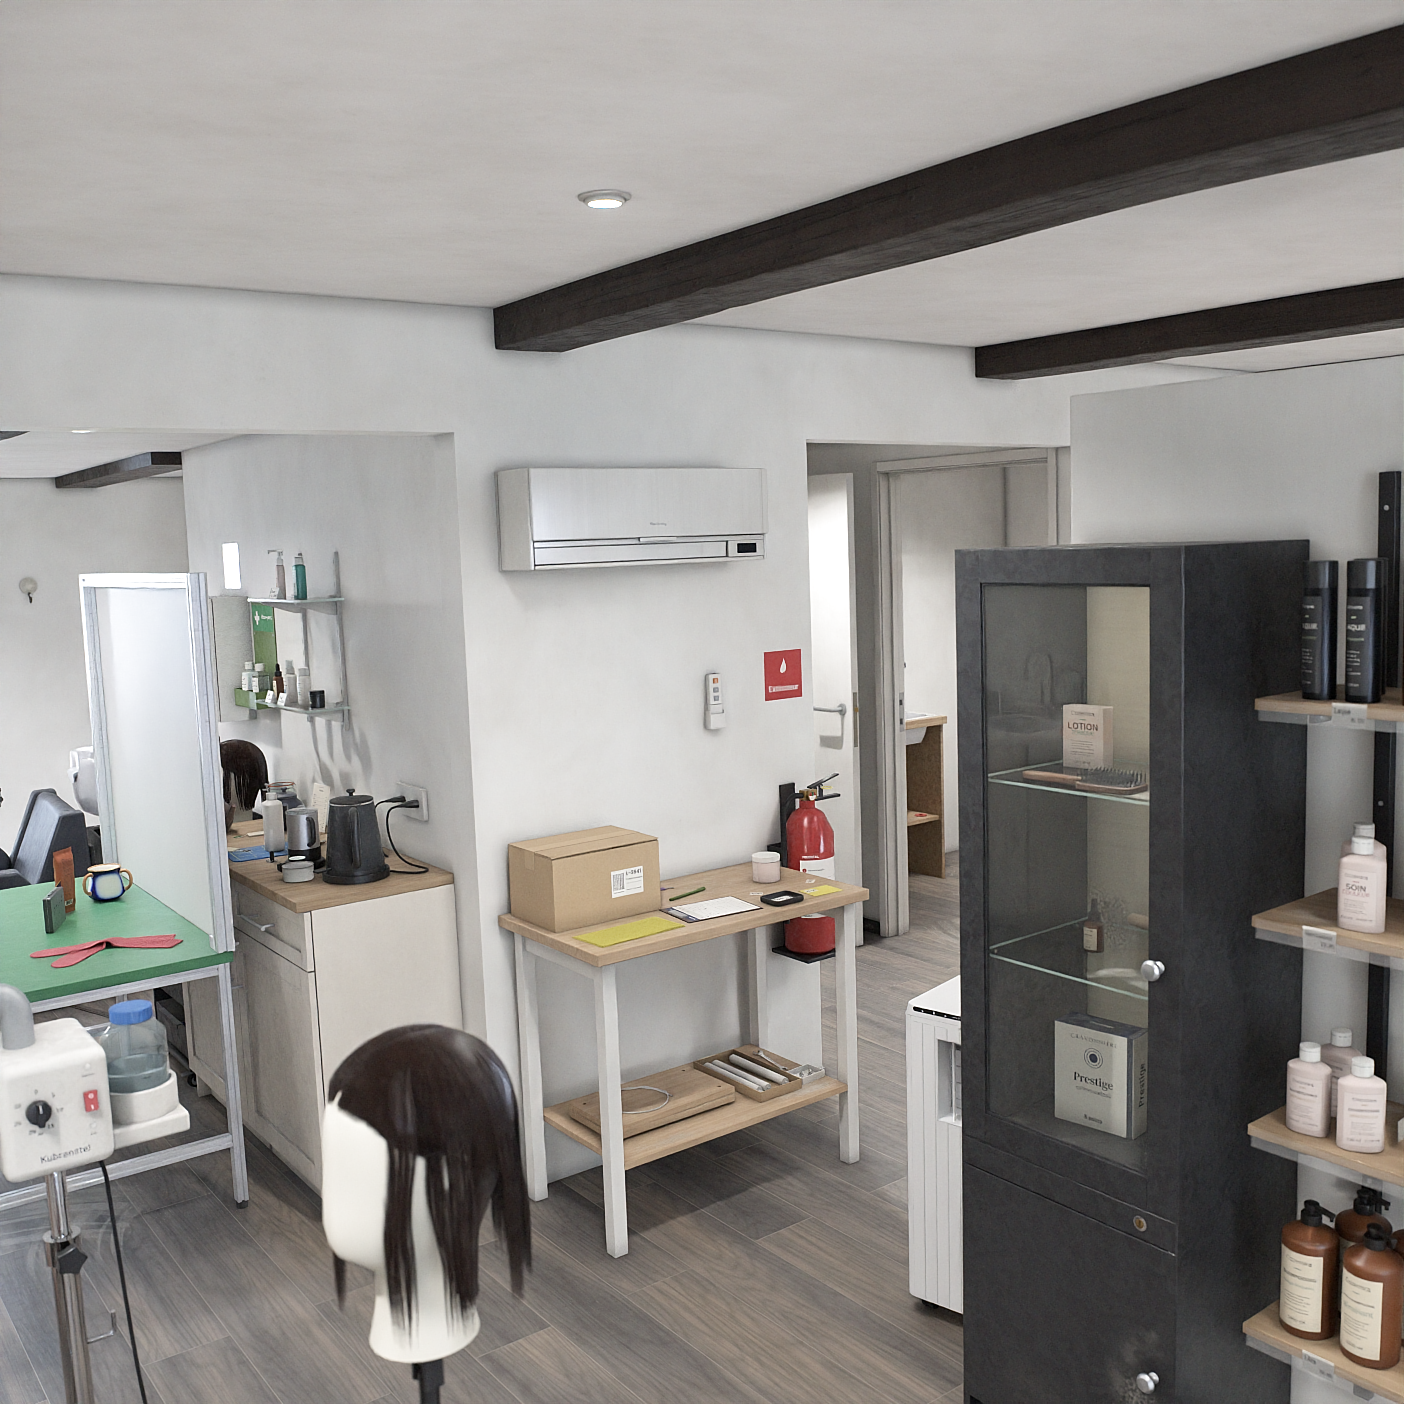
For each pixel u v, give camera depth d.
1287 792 2.421
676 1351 3.040
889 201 2.413
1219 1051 2.347
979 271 3.296
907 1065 3.099
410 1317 1.359
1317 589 2.146
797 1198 3.735
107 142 2.009
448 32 1.637
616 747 3.914
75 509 6.752
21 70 1.693
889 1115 4.251
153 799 4.204
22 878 5.389
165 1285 3.377
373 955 3.660
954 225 2.330
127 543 6.912
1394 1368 2.186
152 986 3.587
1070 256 3.143
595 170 2.281
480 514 3.607
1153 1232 2.351
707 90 1.890
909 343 4.497
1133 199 2.192
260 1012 3.923
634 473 3.667
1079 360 4.359
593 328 3.308
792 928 4.222
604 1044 3.391
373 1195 1.353
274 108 1.891
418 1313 1.403
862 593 6.066
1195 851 2.261
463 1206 1.376
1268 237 2.985
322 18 1.575
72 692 6.803
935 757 7.088
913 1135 3.104
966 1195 2.703
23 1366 3.039
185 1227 3.672
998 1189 2.633
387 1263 1.361
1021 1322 2.616
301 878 3.734
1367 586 2.090
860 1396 2.853
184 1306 3.278
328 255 2.857
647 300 3.028
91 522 6.802
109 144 2.019
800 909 3.704
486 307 3.563
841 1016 3.893
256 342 3.223
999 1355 2.670
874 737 6.092
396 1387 2.936
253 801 4.757
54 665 6.743
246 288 3.174
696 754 4.087
